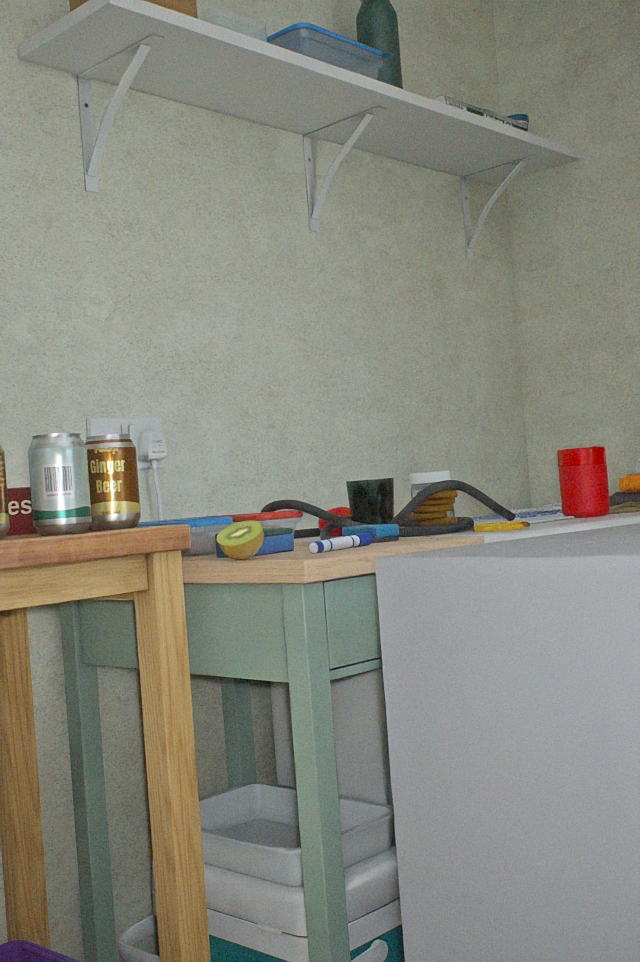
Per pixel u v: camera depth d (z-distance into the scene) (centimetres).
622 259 246.4
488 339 256.8
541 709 96.7
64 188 174.1
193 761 133.0
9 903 156.7
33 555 116.9
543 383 261.7
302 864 130.4
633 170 243.7
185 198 192.2
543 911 97.6
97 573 126.2
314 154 217.2
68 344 172.8
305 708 129.0
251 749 185.1
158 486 180.5
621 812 90.8
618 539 111.5
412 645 108.6
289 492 206.1
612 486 250.4
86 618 160.8
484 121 218.4
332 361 217.1
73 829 167.8
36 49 166.1
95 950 161.0
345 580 134.0
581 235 253.2
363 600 136.1
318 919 128.9
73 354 173.3
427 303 240.7
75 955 166.7
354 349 222.1
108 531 124.3
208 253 195.3
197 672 143.9
